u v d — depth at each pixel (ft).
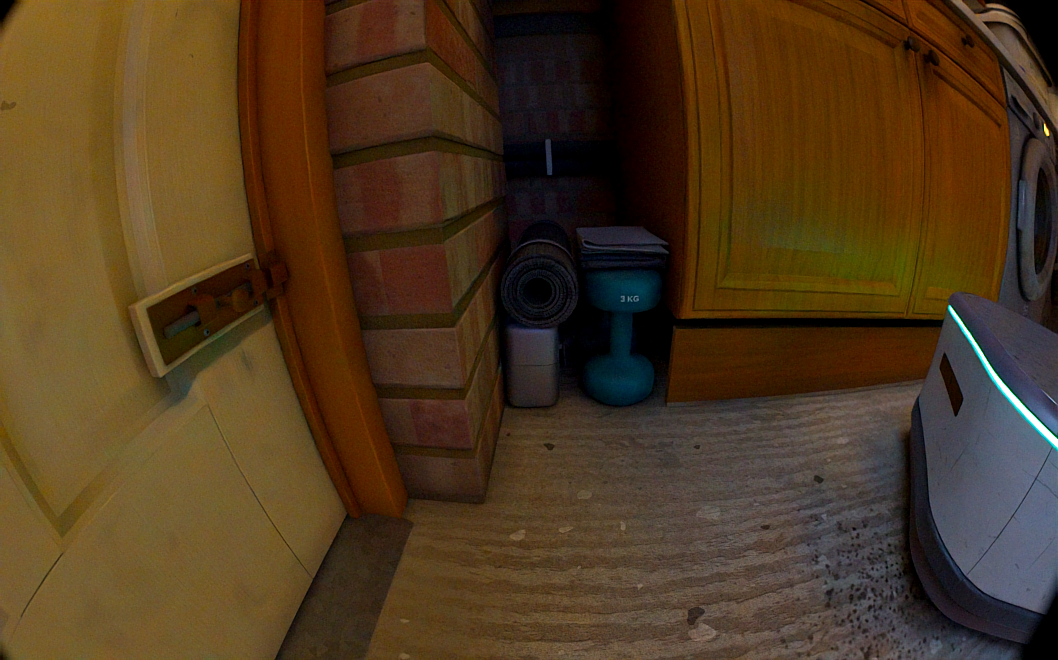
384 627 0.903
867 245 1.307
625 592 0.985
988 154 0.755
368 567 1.100
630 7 1.633
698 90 1.185
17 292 0.209
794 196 1.299
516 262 1.614
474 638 0.882
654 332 2.723
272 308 0.949
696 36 1.078
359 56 0.775
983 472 0.376
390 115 0.844
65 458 0.302
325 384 1.085
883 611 0.574
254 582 0.740
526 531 1.263
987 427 0.400
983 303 0.706
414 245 1.001
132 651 0.277
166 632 0.394
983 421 0.425
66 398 0.324
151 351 0.513
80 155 0.299
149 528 0.462
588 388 1.973
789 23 0.942
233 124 0.711
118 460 0.438
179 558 0.519
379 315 1.101
